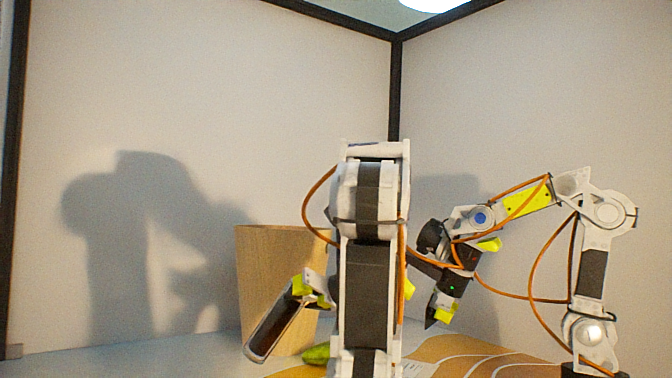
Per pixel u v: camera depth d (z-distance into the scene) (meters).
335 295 0.709
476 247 0.820
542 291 1.126
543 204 0.771
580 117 1.074
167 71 1.179
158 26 1.167
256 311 1.058
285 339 1.056
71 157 1.053
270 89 1.347
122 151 1.115
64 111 1.046
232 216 1.275
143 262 1.140
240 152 1.291
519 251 1.185
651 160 0.946
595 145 1.042
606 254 0.725
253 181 1.312
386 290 0.462
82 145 1.066
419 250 0.890
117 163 1.109
